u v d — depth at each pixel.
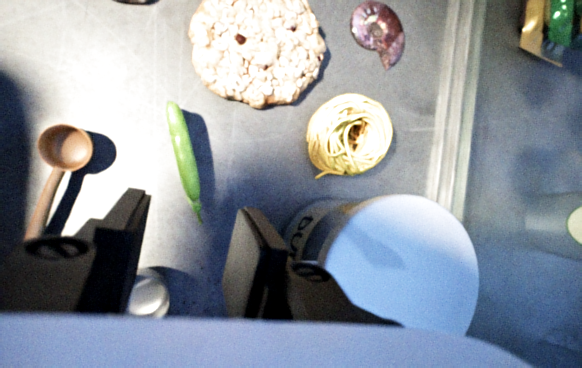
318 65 0.242
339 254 0.144
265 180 0.240
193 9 0.228
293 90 0.231
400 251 0.154
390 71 0.273
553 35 0.277
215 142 0.231
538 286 0.315
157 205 0.219
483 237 0.297
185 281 0.223
